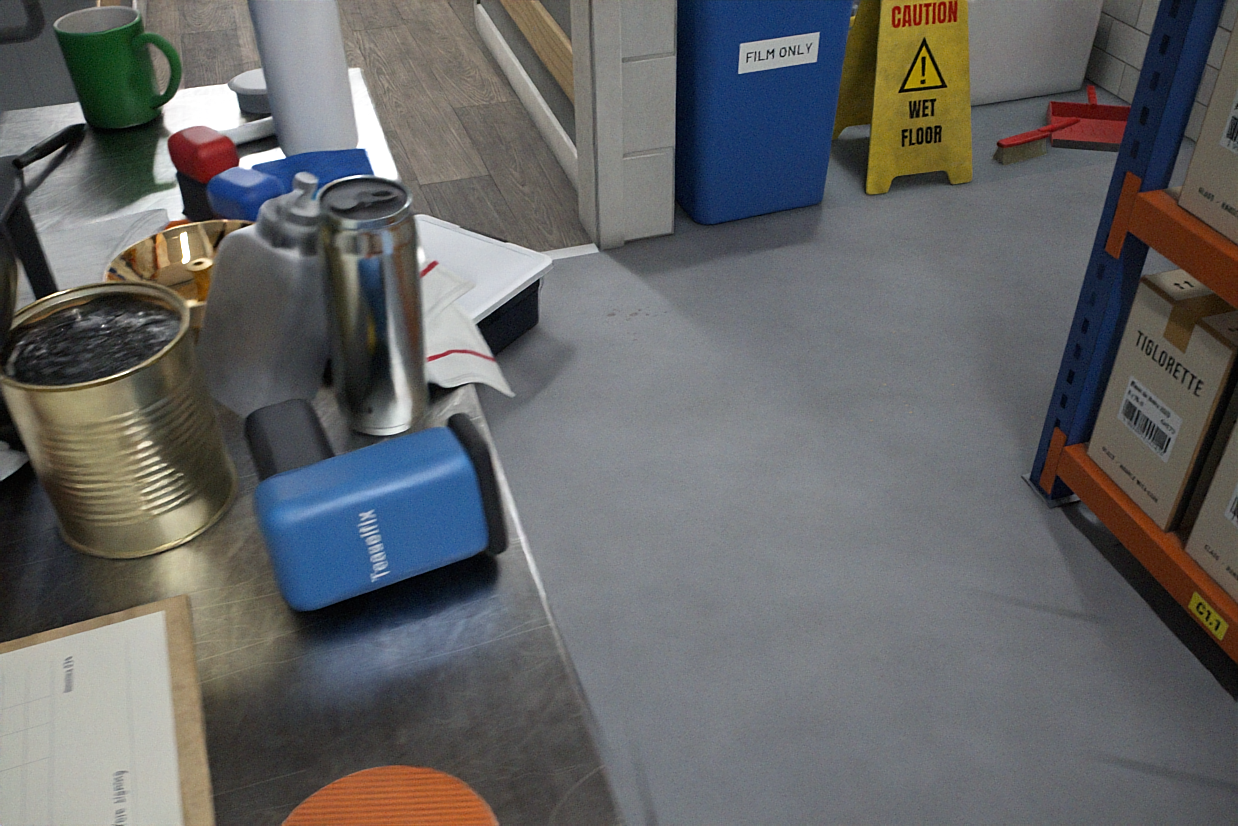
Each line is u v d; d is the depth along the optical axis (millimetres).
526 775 515
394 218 620
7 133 1095
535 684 556
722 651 1725
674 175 2671
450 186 2992
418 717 542
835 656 1714
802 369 2309
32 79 1429
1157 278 1662
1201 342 1577
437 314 821
